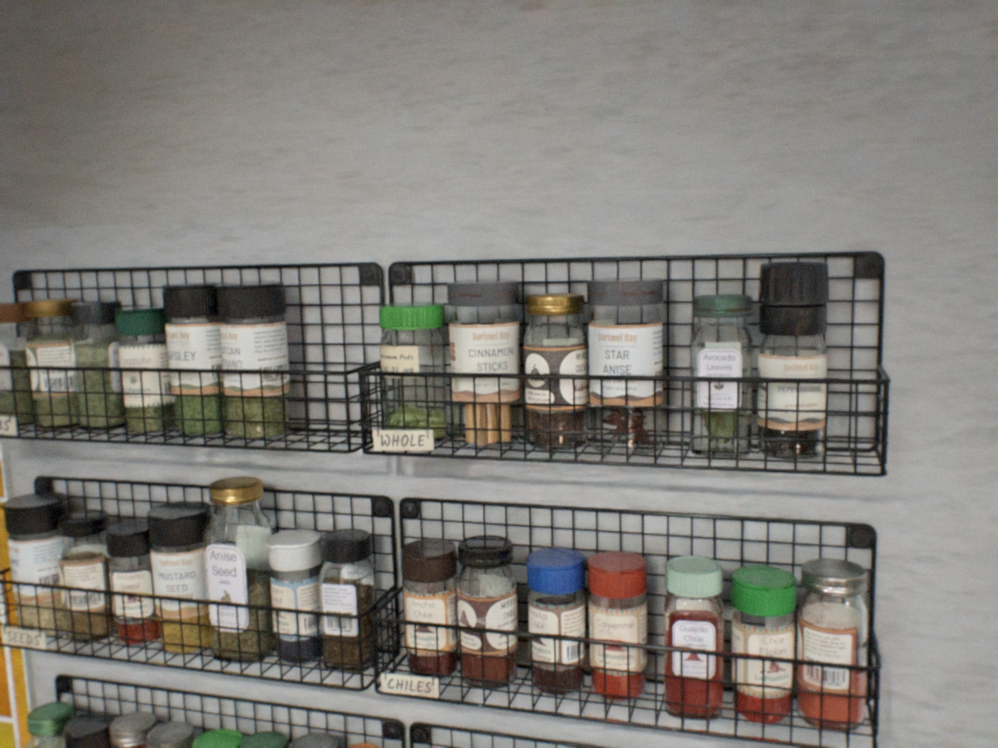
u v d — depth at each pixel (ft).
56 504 2.843
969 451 2.197
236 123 2.630
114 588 2.752
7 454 3.040
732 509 2.381
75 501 2.997
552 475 2.510
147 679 3.018
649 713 2.529
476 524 2.596
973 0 2.058
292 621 2.594
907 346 2.202
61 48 2.762
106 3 2.696
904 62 2.116
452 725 2.713
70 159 2.811
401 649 2.725
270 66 2.574
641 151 2.316
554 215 2.403
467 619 2.432
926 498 2.240
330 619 2.551
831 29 2.150
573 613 2.367
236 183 2.658
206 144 2.668
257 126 2.613
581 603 2.387
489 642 2.421
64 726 2.917
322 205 2.590
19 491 3.059
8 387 2.749
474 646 2.431
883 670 2.330
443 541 2.556
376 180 2.532
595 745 2.578
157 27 2.659
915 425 2.223
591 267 2.381
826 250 2.224
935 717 2.309
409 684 2.430
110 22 2.701
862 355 2.235
